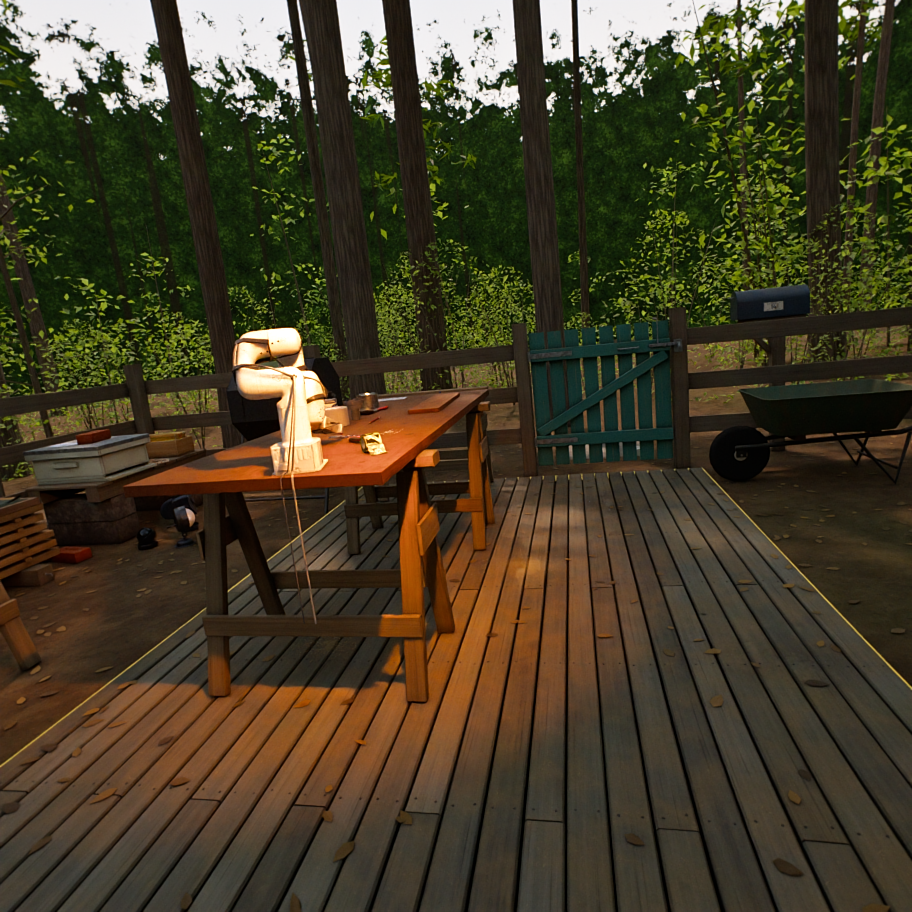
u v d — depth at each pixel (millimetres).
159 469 4073
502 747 1524
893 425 3261
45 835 1398
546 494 3840
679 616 2099
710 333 4025
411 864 1209
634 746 1480
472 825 1290
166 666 2113
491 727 1608
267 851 1278
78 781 1565
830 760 1374
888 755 1383
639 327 4042
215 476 1608
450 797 1376
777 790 1314
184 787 1498
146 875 1255
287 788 1456
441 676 1879
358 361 4529
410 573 1771
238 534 2096
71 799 1502
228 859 1269
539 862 1184
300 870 1224
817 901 1061
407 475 1789
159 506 4461
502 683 1808
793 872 1112
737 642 1897
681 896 1088
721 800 1289
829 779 1320
